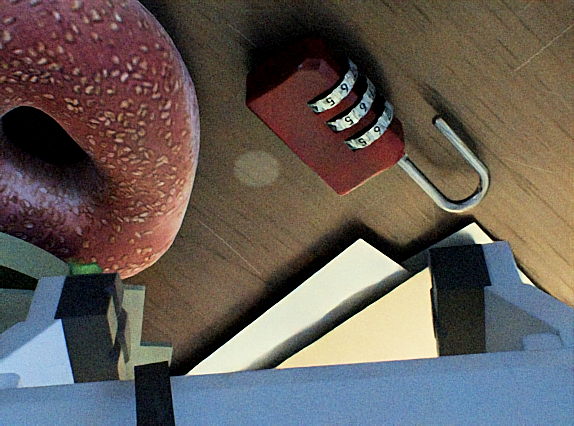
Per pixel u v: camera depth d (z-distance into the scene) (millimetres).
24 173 315
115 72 283
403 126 324
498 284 223
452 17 303
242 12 301
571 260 355
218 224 345
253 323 364
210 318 369
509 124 323
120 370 234
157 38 289
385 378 187
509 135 326
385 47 308
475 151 329
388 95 317
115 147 297
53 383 227
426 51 309
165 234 324
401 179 335
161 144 299
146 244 323
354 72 301
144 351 304
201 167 332
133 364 310
